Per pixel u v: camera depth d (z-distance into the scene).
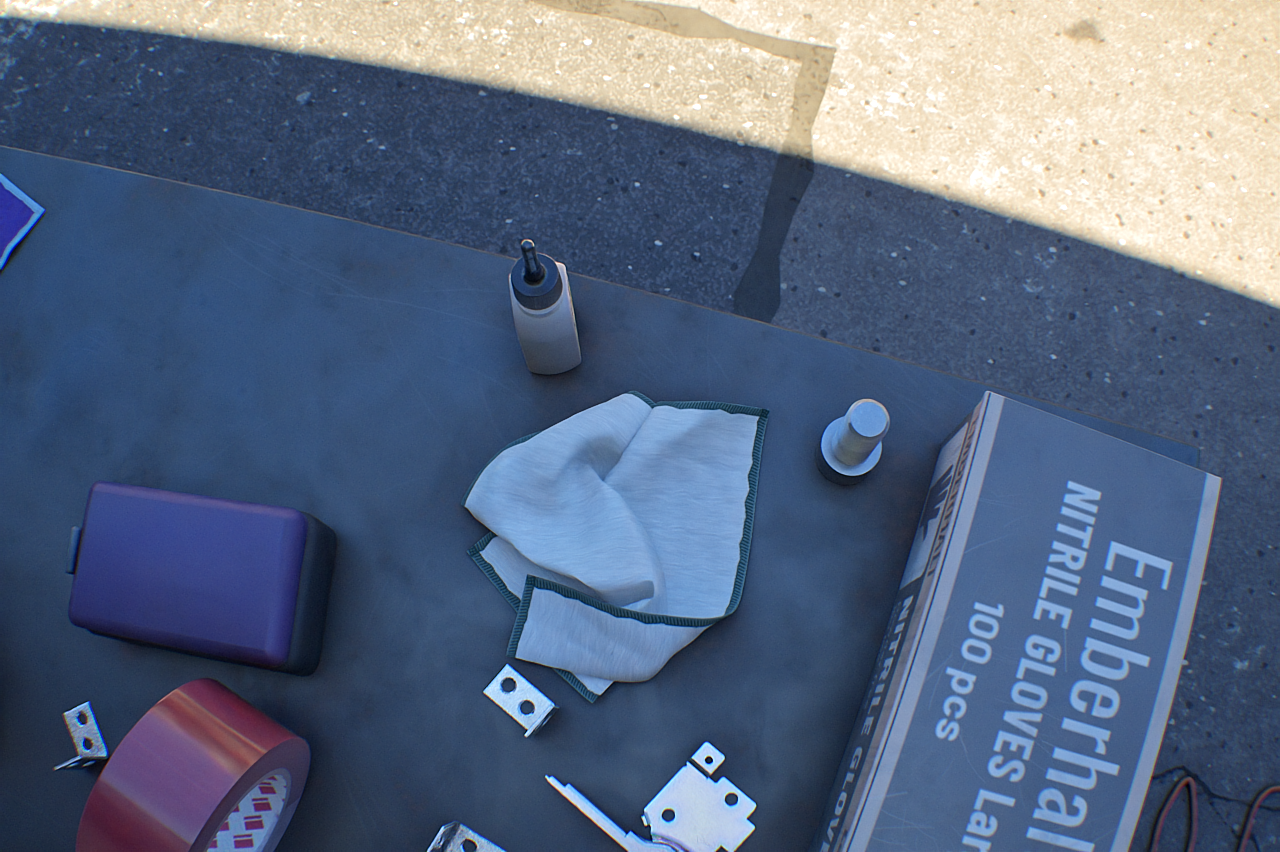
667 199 1.553
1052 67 1.623
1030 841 0.393
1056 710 0.409
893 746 0.407
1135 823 0.392
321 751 0.490
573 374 0.544
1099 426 0.532
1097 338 1.481
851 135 1.582
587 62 1.628
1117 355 1.473
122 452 0.536
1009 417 0.446
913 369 0.543
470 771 0.487
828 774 0.484
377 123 1.603
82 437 0.539
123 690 0.498
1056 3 1.665
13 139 1.627
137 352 0.553
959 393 0.538
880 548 0.516
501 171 1.571
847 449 0.488
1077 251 1.522
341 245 0.569
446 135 1.593
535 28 1.651
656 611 0.483
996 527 0.432
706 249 1.528
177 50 1.665
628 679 0.488
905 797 0.400
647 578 0.477
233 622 0.450
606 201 1.553
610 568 0.480
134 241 0.574
